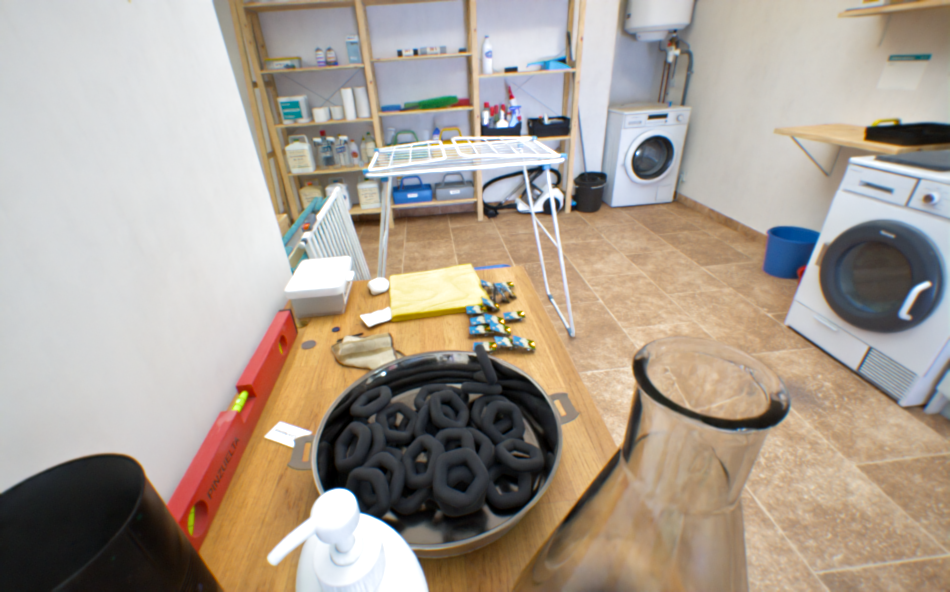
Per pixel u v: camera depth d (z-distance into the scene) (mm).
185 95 586
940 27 1882
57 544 278
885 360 1651
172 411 496
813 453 1463
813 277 1928
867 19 2181
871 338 1692
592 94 3673
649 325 2207
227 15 3160
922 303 1469
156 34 534
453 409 515
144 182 485
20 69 347
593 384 1836
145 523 242
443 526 415
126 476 280
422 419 480
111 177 435
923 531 1212
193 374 543
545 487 390
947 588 1085
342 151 3623
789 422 1589
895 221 1568
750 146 3049
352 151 3637
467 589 368
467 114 3662
